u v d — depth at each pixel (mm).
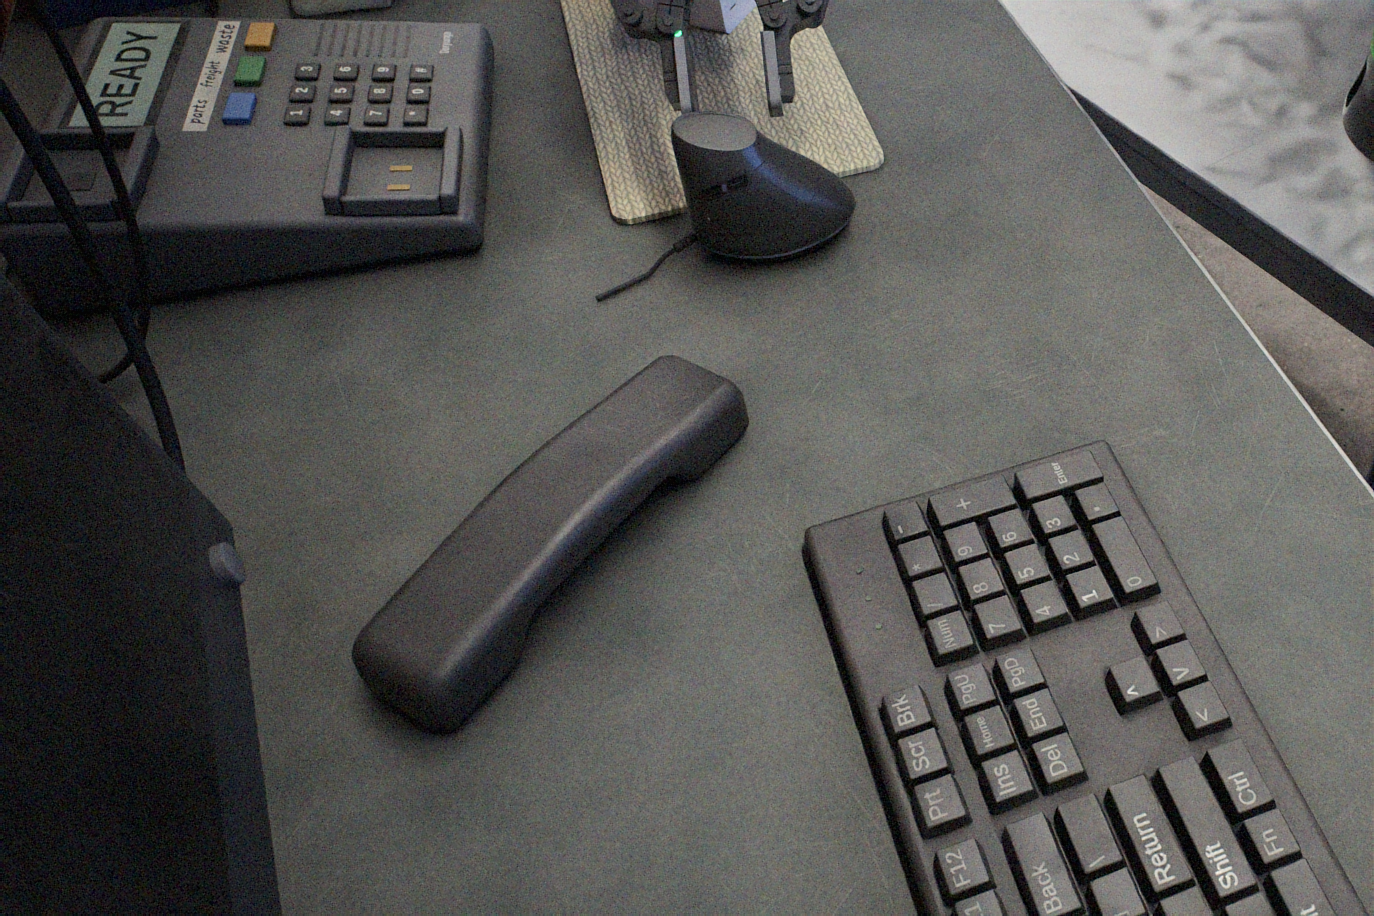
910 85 761
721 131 614
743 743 477
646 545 535
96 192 599
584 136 722
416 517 543
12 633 271
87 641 301
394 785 462
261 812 354
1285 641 510
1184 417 589
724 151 607
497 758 470
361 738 474
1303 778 472
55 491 316
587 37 781
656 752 473
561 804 459
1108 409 591
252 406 583
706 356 609
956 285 645
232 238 608
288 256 623
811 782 467
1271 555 538
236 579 398
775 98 630
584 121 731
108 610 318
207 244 607
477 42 740
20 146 593
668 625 510
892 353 613
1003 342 619
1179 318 632
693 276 646
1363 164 996
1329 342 1698
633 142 712
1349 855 452
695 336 618
